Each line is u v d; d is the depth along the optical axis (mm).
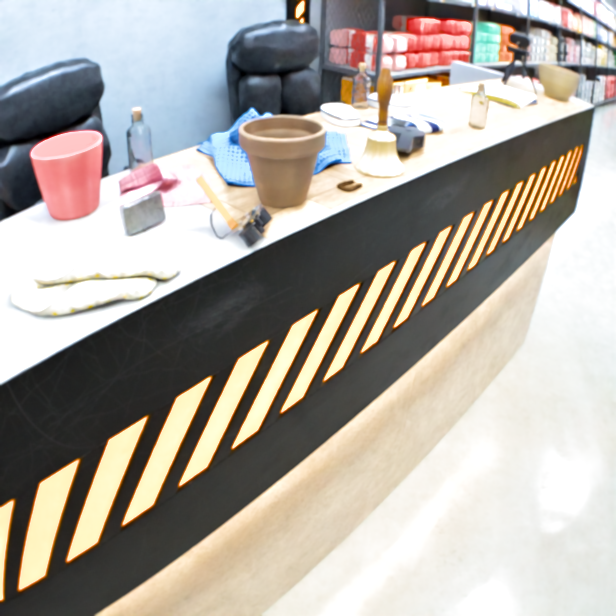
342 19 2951
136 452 581
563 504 1537
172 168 763
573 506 1525
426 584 1338
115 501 585
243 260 589
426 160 867
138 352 525
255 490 829
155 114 2314
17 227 644
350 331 859
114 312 497
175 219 658
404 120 992
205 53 2356
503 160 1056
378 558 1413
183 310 550
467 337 1507
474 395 1879
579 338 2265
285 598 1302
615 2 8368
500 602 1268
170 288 533
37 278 511
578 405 1914
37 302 493
